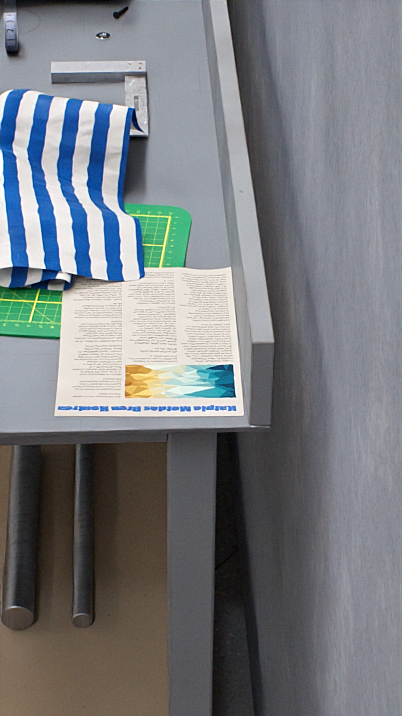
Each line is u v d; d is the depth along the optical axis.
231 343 1.445
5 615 2.114
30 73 1.845
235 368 1.417
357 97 1.159
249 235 1.433
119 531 2.277
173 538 1.474
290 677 1.743
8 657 2.091
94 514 2.304
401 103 0.978
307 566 1.552
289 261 1.660
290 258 1.650
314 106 1.418
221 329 1.462
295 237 1.597
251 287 1.370
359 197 1.160
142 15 1.964
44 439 1.405
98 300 1.492
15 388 1.394
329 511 1.373
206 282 1.520
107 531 2.277
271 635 1.969
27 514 2.246
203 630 1.539
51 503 2.322
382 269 1.064
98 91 1.813
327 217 1.344
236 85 1.652
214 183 1.661
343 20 1.223
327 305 1.356
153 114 1.773
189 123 1.758
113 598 2.175
